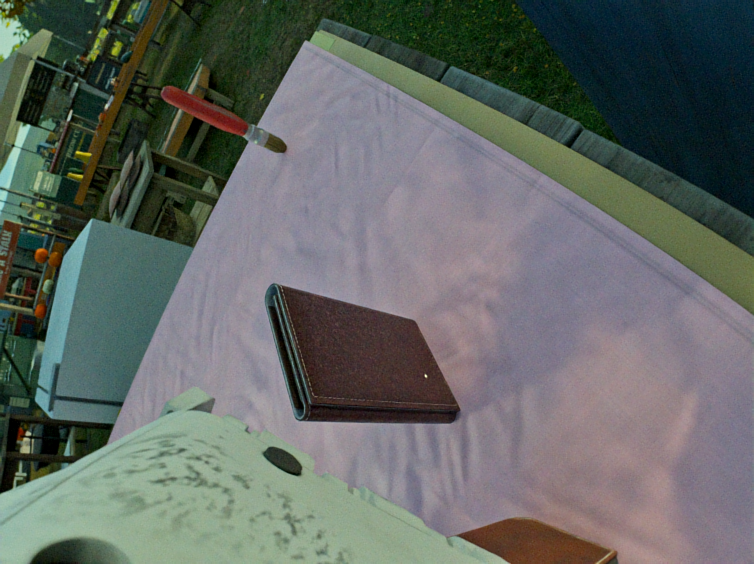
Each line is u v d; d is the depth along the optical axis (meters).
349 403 0.214
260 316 0.489
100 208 4.306
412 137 0.373
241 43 3.226
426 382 0.273
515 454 0.245
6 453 2.713
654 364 0.204
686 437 0.185
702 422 0.182
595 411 0.219
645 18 0.316
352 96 0.458
